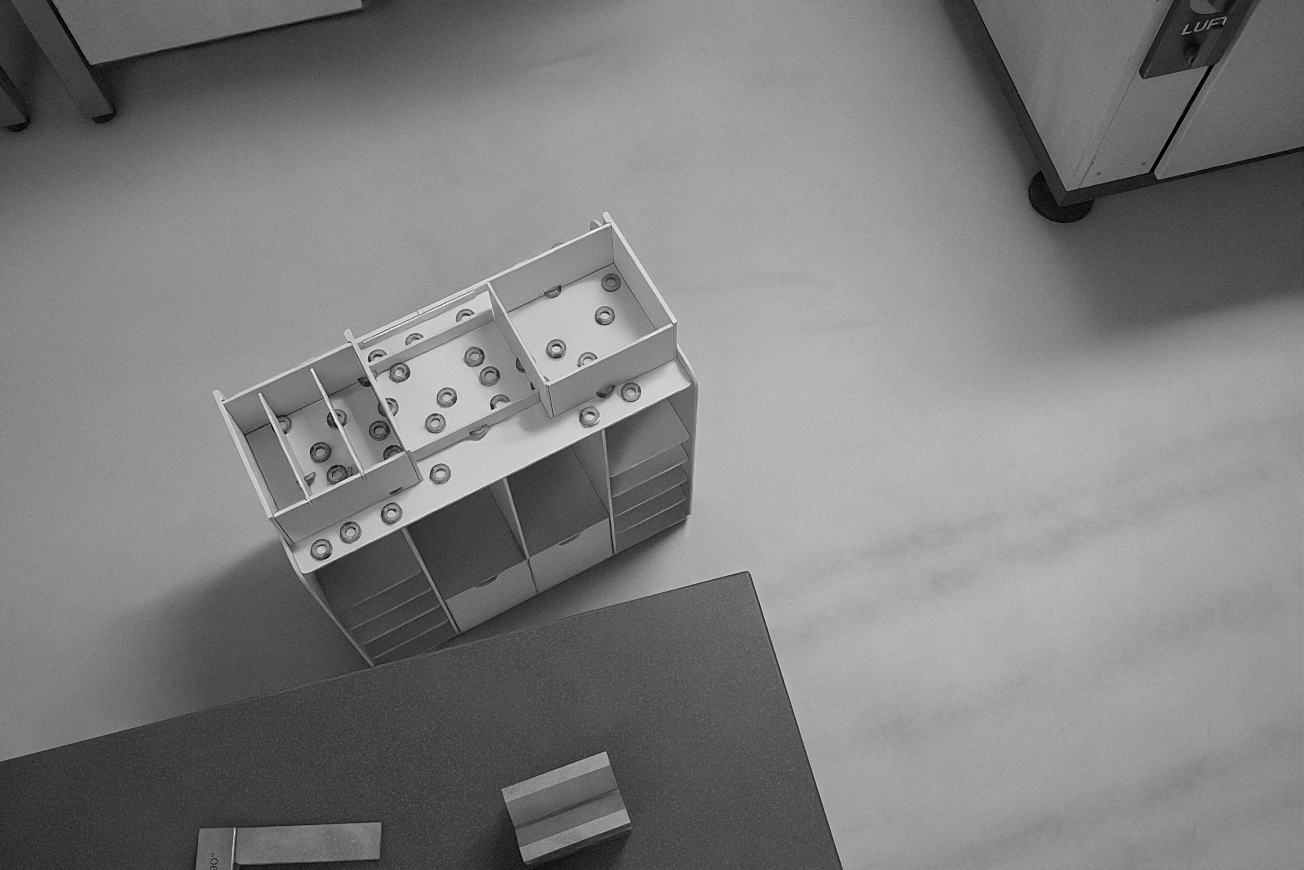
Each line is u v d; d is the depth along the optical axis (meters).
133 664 1.654
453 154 1.987
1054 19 1.728
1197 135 1.737
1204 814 1.567
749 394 1.811
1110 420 1.791
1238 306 1.866
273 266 1.904
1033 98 1.848
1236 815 1.566
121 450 1.781
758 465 1.766
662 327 1.314
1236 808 1.570
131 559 1.714
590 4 2.112
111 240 1.926
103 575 1.705
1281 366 1.825
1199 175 1.963
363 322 1.864
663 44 2.075
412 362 1.381
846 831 1.563
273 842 0.708
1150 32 1.527
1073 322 1.856
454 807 0.723
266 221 1.938
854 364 1.830
